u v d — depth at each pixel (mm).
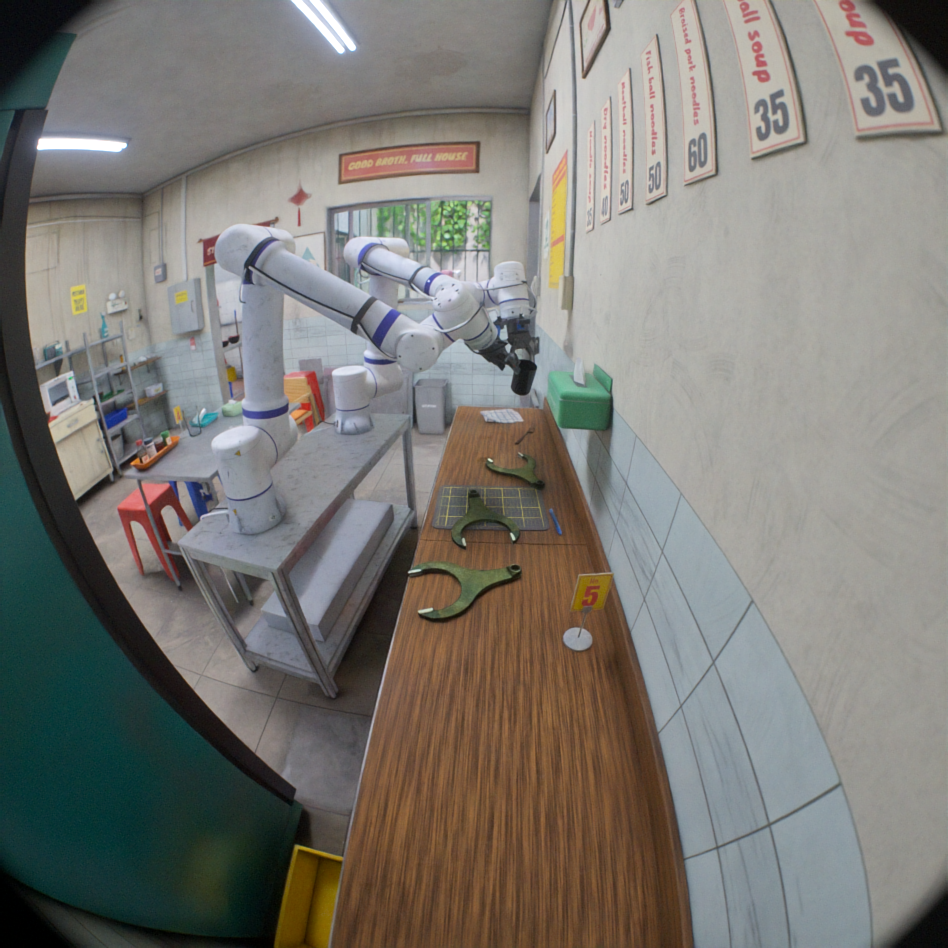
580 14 526
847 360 181
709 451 399
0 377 170
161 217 2506
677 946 154
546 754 470
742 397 328
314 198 2638
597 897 265
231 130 1825
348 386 1590
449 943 214
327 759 1023
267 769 707
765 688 249
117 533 1957
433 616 701
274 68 1149
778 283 245
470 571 815
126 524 1515
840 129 100
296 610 1011
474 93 1955
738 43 133
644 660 534
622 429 719
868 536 165
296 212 2695
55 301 1696
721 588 355
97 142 872
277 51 971
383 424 1797
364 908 248
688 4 147
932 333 97
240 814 538
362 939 204
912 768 68
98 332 2392
